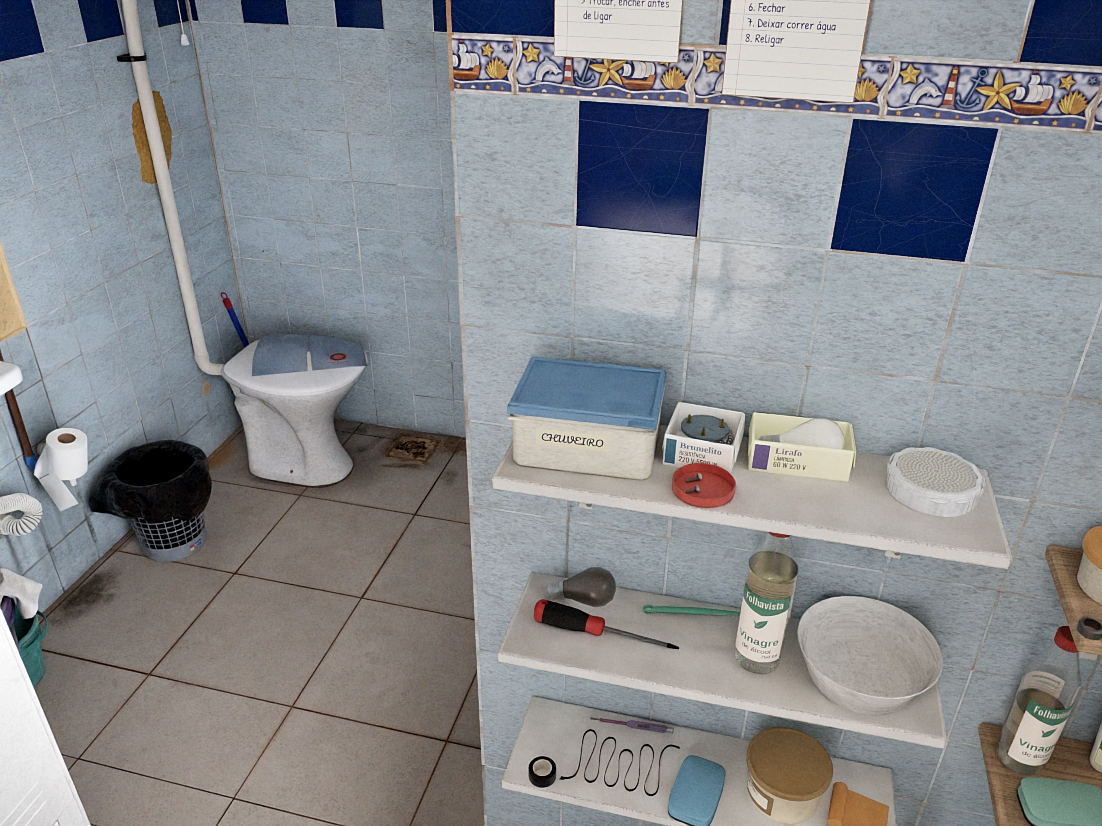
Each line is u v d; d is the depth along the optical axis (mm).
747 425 1180
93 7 2315
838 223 1021
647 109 1010
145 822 1893
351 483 2978
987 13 882
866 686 1202
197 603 2475
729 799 1371
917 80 928
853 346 1090
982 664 1279
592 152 1050
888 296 1049
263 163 2884
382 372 3181
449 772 2013
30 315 2253
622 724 1484
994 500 1067
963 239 996
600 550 1347
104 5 2351
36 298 2265
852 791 1374
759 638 1182
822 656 1249
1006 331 1035
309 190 2891
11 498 2156
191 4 2676
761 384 1145
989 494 1078
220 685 2222
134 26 2390
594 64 999
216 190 2942
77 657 2296
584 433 1072
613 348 1172
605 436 1068
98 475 2577
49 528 2417
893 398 1110
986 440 1108
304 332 3177
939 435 1120
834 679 1212
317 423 2859
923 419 1115
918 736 1138
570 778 1400
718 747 1454
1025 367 1050
